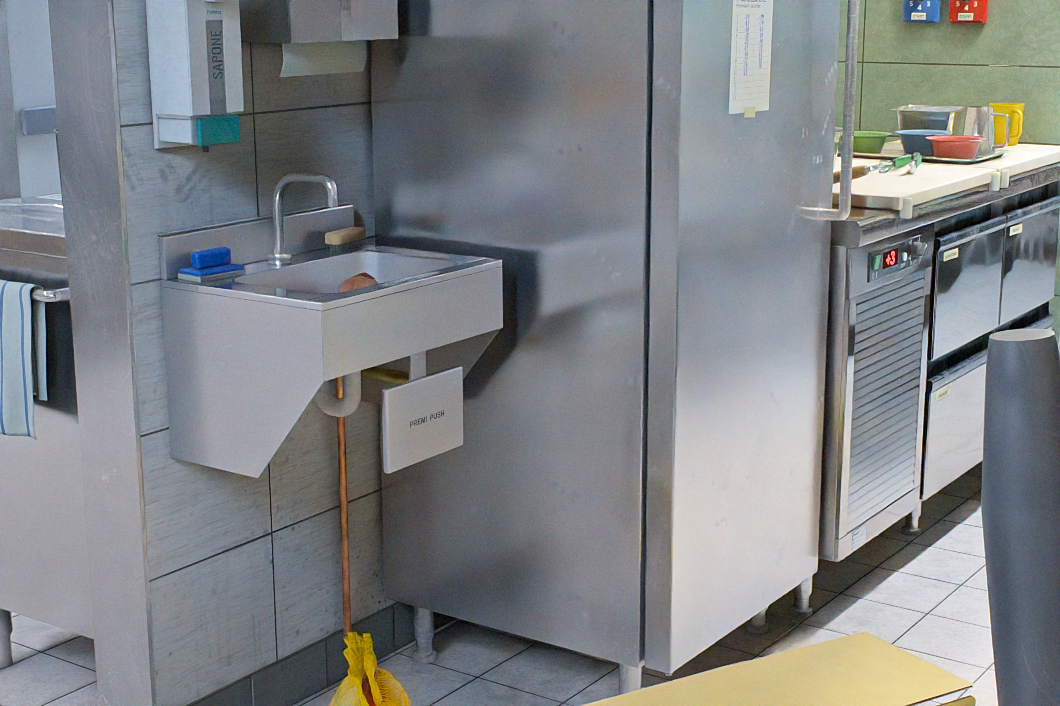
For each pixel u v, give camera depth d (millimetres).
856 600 3479
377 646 3172
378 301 2492
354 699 2362
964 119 4330
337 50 2748
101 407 2617
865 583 3577
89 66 2475
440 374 2629
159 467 2633
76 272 2587
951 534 3890
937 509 4073
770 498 3041
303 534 2948
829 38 2991
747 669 2583
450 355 2855
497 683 3080
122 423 2594
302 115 2803
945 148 3788
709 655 3199
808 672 2571
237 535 2805
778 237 2923
